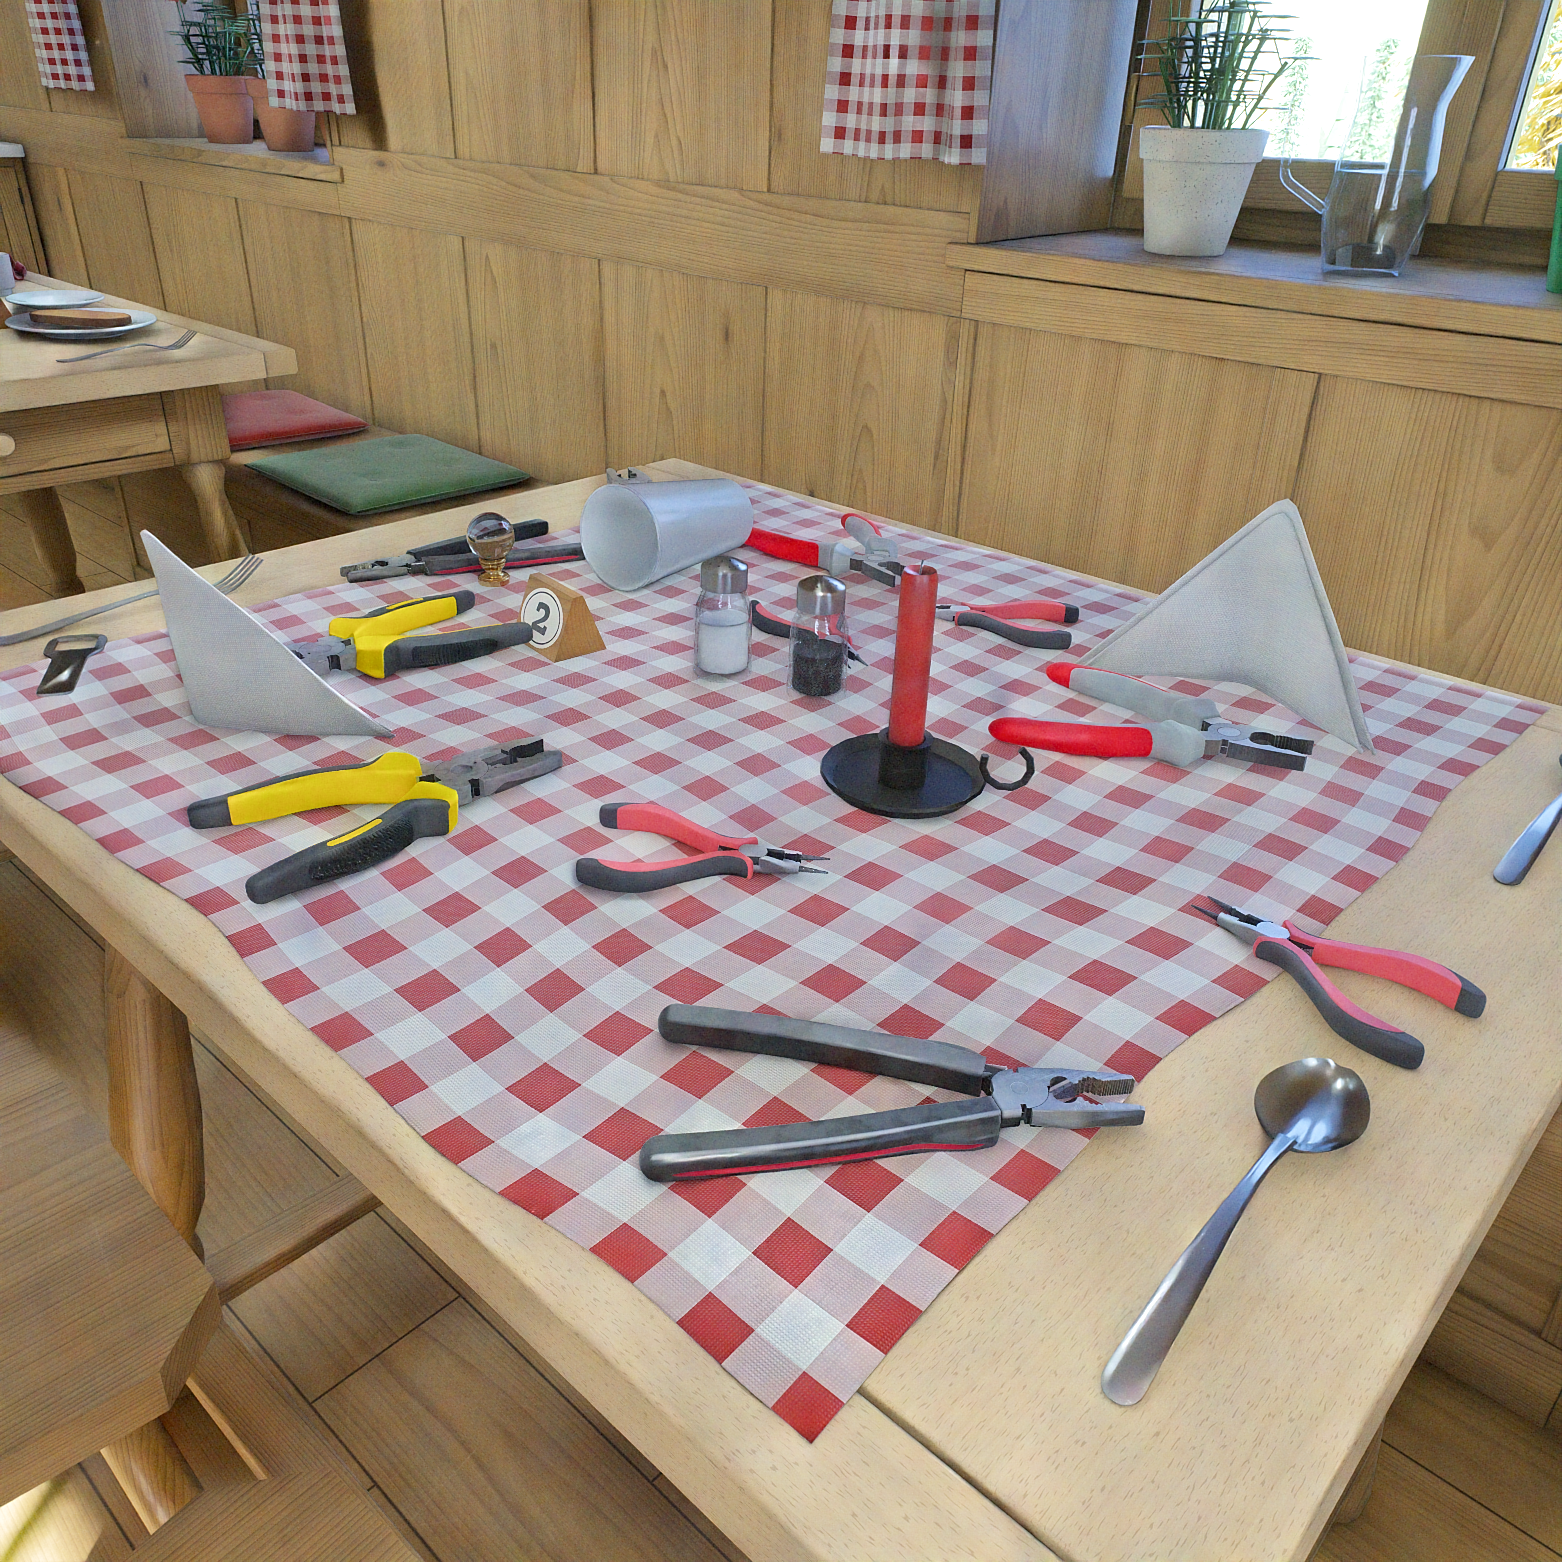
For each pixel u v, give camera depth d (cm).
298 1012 57.1
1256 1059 56.2
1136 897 67.0
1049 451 167.7
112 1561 111.0
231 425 255.8
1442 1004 60.0
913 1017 57.9
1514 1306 120.6
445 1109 52.0
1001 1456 39.7
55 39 297.7
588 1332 43.3
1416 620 143.7
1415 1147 51.8
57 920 191.8
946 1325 43.7
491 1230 46.8
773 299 190.7
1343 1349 43.5
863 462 189.2
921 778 76.0
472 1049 55.2
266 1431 109.7
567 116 207.1
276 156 270.6
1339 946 61.7
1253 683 91.0
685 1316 43.6
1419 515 139.9
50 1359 75.8
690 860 66.8
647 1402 41.4
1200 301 147.7
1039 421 167.3
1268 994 60.3
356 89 242.0
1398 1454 122.8
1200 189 153.5
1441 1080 55.4
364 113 242.7
